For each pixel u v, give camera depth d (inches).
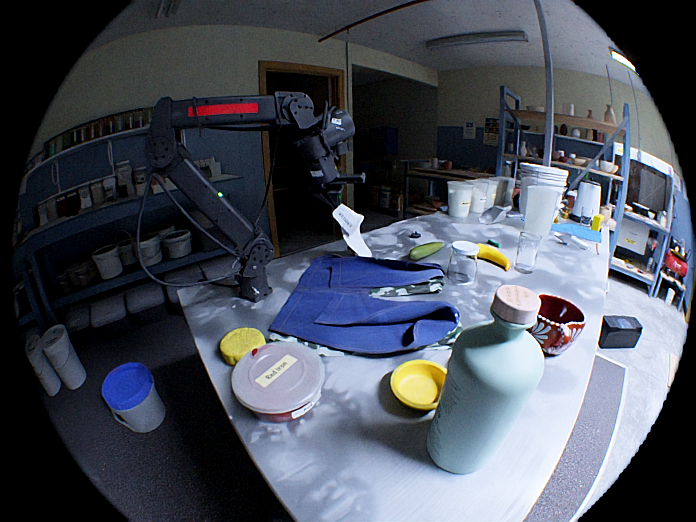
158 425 41.80
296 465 9.67
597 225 37.48
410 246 32.46
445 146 166.96
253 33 79.95
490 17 65.03
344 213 25.69
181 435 41.15
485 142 145.12
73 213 50.56
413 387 13.59
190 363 59.87
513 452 9.33
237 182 76.99
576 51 65.61
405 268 25.69
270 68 90.12
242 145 95.09
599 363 52.09
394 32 93.12
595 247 32.07
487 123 139.91
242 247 20.00
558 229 39.16
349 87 116.14
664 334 51.60
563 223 43.35
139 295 75.66
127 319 64.26
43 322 44.45
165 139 14.21
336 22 83.28
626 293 80.32
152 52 59.87
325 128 18.77
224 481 34.20
